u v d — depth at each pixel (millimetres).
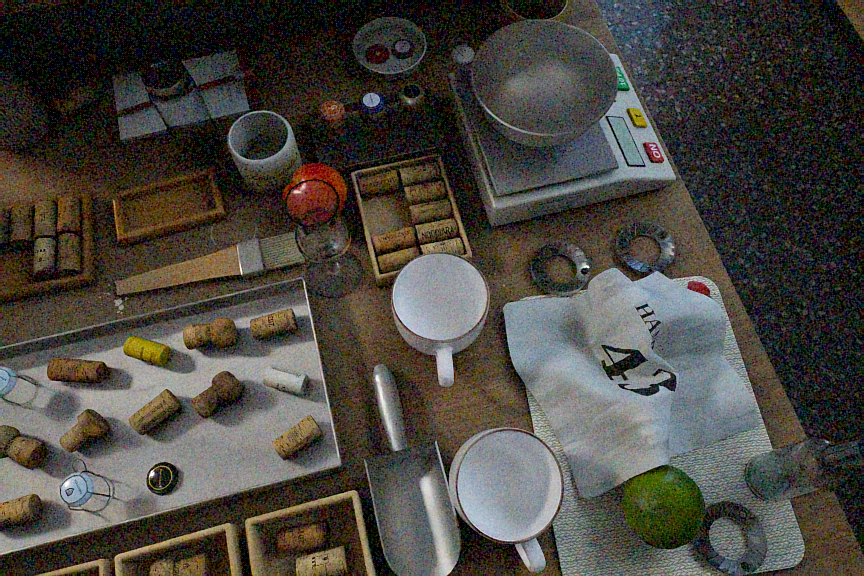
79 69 827
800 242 1743
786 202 1792
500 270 718
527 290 708
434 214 718
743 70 1975
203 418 648
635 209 749
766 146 1865
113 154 778
